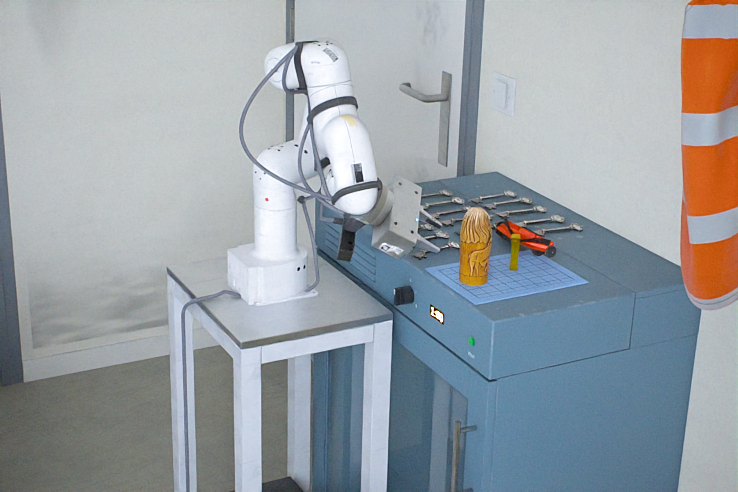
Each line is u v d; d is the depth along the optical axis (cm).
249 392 226.2
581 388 226.7
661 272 234.5
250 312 233.7
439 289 226.7
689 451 243.8
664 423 240.0
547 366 221.1
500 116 285.3
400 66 321.6
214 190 393.1
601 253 242.7
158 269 393.2
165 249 392.1
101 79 364.5
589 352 224.6
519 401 220.7
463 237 222.8
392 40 323.3
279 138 397.6
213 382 387.1
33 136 360.8
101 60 362.6
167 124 378.5
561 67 262.2
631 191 247.7
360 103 344.6
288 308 235.8
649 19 235.7
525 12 270.7
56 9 351.9
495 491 225.3
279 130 396.7
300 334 227.2
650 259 240.5
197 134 384.2
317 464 289.9
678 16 228.6
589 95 255.1
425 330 235.1
